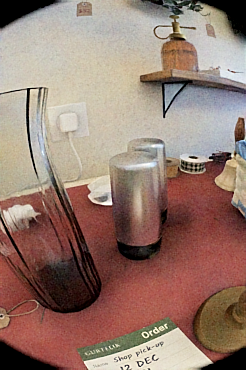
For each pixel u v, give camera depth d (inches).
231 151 23.73
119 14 11.10
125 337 4.86
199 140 20.92
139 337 4.84
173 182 15.93
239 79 13.17
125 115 16.74
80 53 12.46
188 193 14.15
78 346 4.37
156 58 14.74
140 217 7.15
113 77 14.59
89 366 3.50
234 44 15.83
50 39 10.75
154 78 13.16
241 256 7.98
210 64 16.59
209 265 7.86
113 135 17.28
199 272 7.58
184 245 9.33
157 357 3.89
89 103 15.10
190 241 9.56
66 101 14.31
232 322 4.14
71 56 12.36
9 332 4.28
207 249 8.86
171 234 10.21
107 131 16.90
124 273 7.94
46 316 5.54
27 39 9.91
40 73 12.22
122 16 11.31
